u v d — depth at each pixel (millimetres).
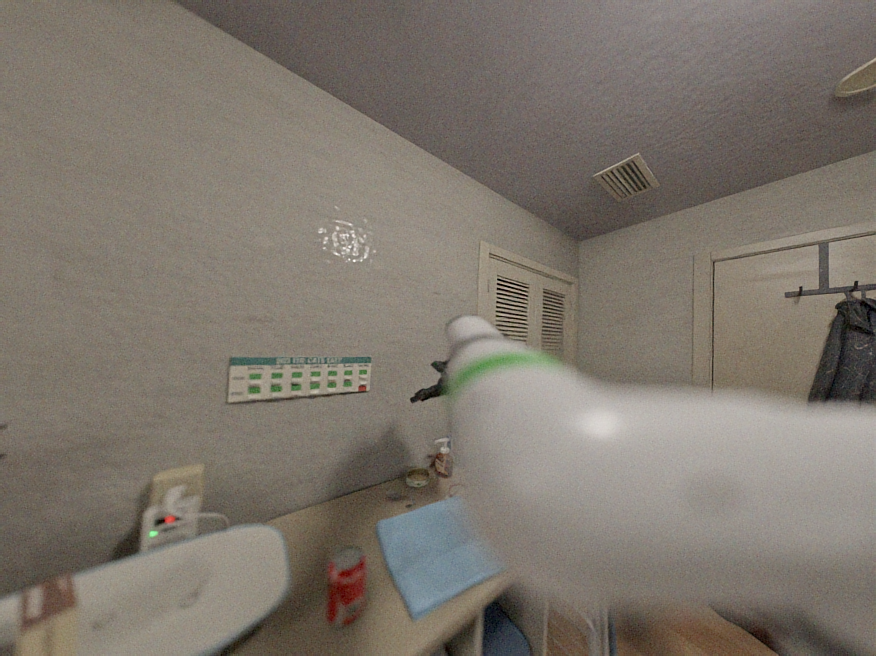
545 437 112
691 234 1282
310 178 722
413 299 930
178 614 389
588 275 1671
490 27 587
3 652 336
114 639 355
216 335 600
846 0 527
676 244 1326
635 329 1448
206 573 457
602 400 134
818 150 913
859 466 99
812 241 993
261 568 470
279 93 677
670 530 86
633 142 899
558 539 88
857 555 85
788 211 1049
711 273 1218
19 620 302
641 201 1250
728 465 98
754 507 89
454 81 708
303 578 493
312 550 560
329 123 753
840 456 102
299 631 402
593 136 878
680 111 779
